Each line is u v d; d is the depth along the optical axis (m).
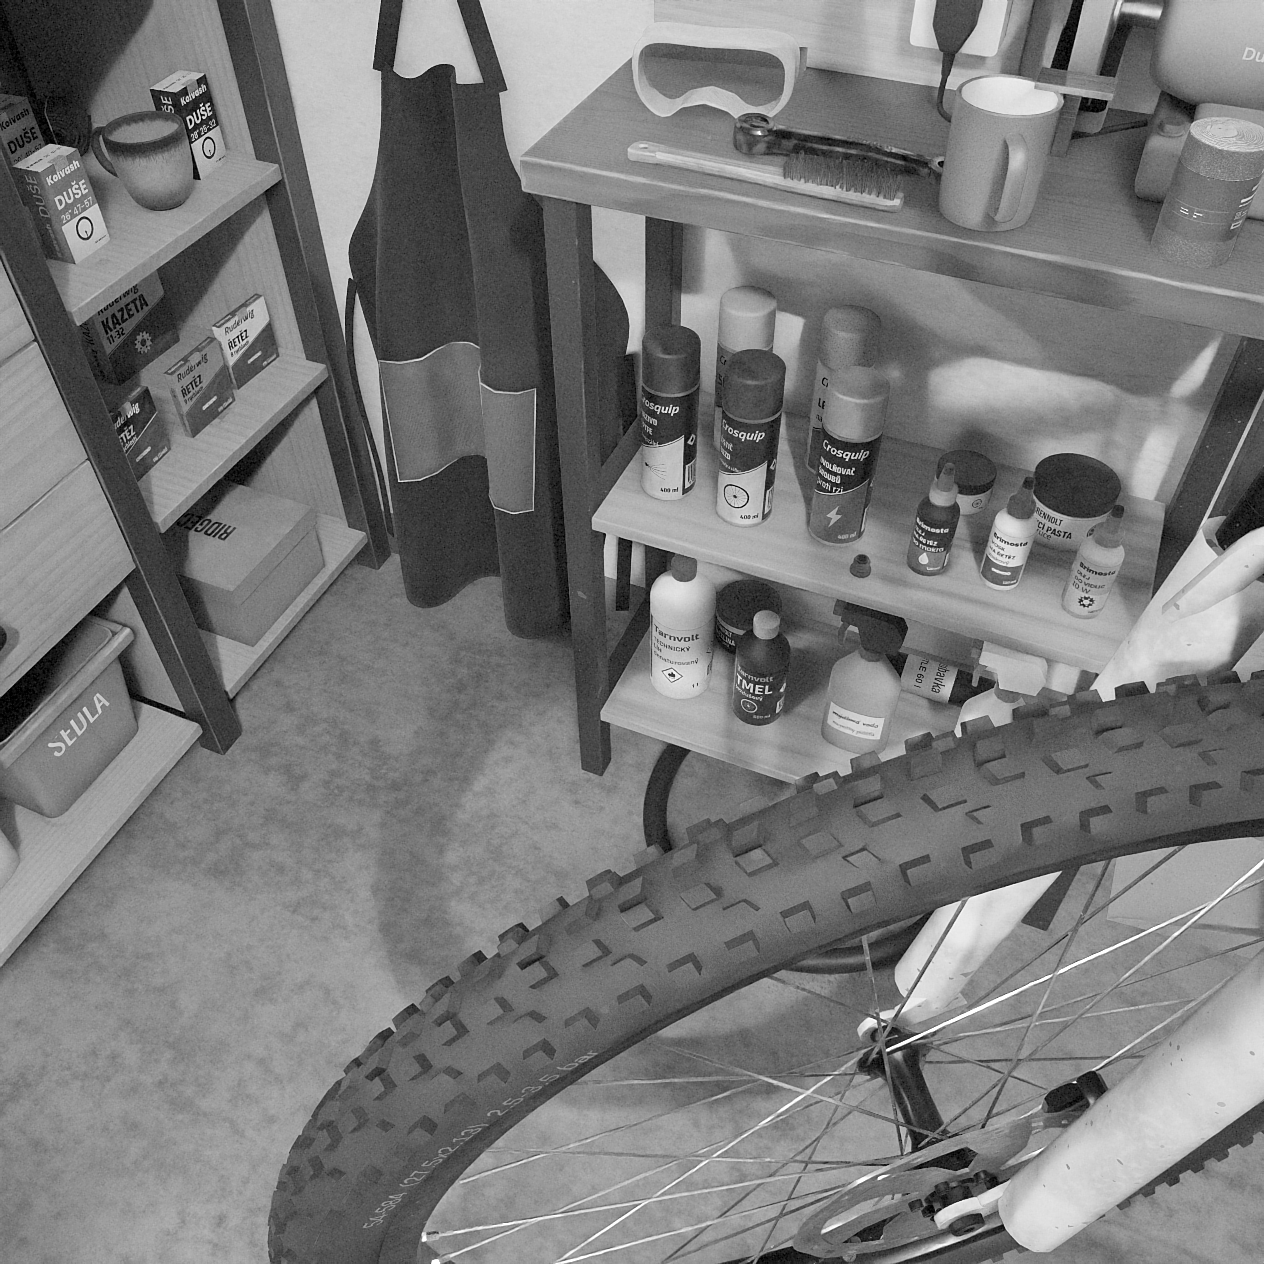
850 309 1.275
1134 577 1.265
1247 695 0.400
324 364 1.722
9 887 1.499
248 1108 1.388
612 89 1.132
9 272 1.159
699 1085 1.403
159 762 1.637
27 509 1.270
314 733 1.785
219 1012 1.473
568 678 1.858
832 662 1.663
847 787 0.384
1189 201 0.857
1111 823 0.371
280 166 1.497
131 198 1.435
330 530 1.975
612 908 0.390
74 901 1.585
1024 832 0.370
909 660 1.594
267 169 1.486
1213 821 0.396
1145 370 1.270
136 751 1.651
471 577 1.932
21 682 1.735
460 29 1.320
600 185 1.018
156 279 1.689
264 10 1.381
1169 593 0.459
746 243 1.362
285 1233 0.493
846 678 1.461
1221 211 0.852
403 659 1.890
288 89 1.461
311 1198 0.462
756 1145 1.353
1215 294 0.869
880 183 0.935
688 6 1.172
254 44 1.384
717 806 1.685
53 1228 1.296
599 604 1.470
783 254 1.352
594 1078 1.410
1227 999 0.441
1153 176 0.941
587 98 1.118
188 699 1.668
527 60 1.313
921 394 1.406
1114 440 1.344
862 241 0.955
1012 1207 0.567
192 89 1.409
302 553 1.840
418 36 1.348
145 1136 1.366
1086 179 0.991
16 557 1.270
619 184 1.010
